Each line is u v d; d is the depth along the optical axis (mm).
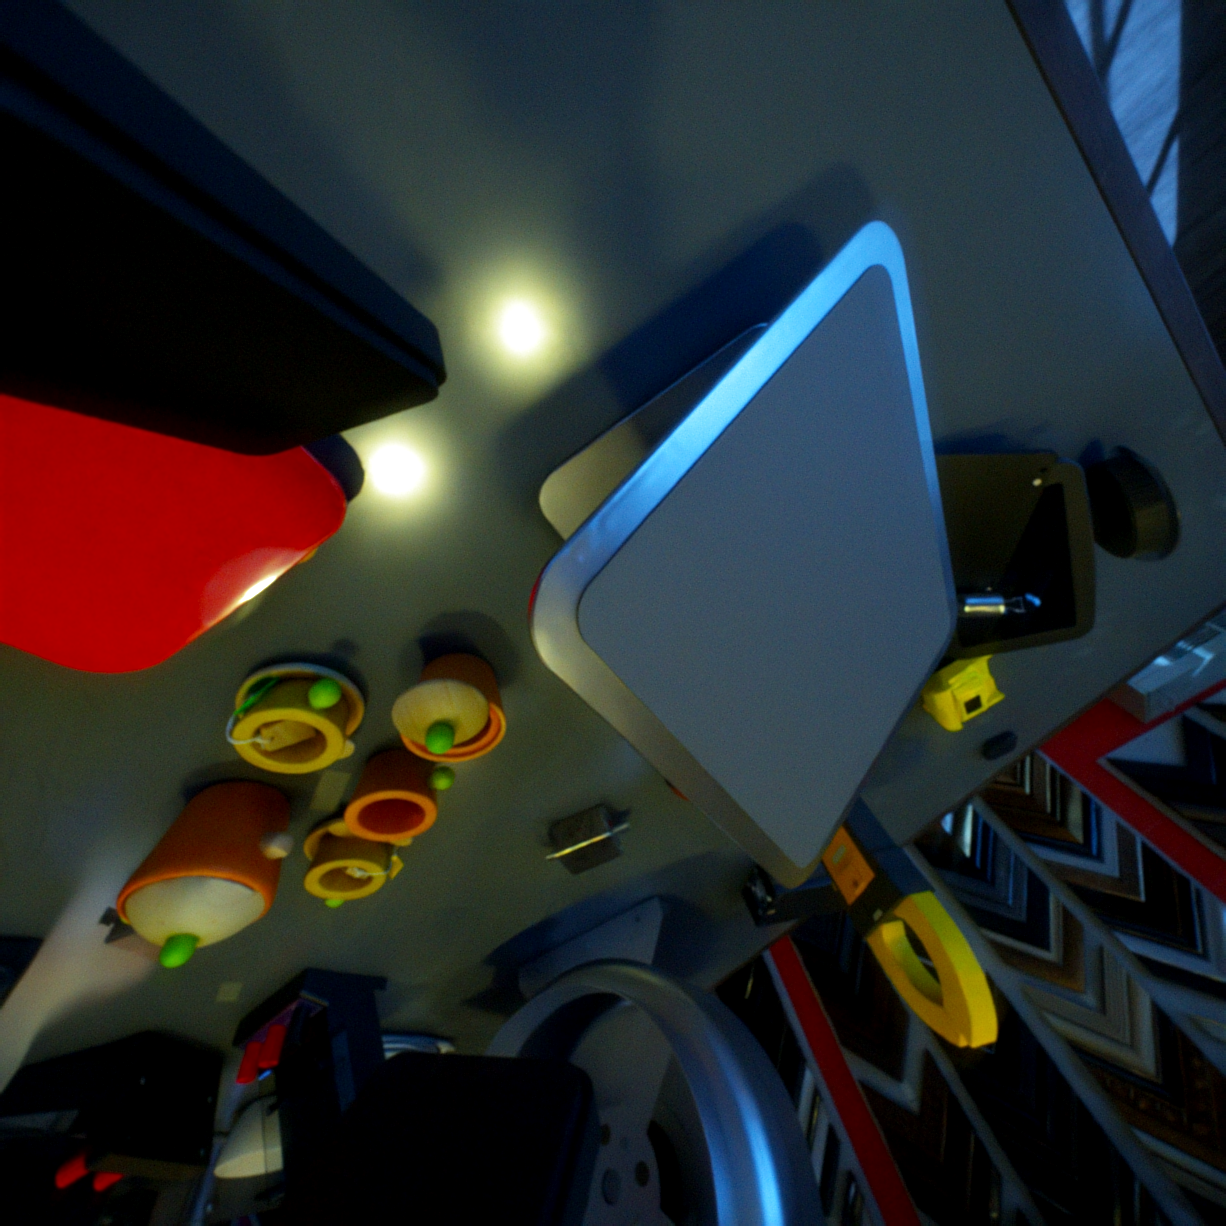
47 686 249
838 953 1509
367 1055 457
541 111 169
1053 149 210
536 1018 462
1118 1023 1102
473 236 184
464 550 256
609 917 550
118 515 181
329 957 465
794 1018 1509
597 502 251
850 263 152
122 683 257
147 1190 742
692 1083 352
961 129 199
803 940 1584
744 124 183
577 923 541
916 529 223
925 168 204
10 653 235
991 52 187
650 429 236
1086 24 856
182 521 189
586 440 237
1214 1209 913
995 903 1347
